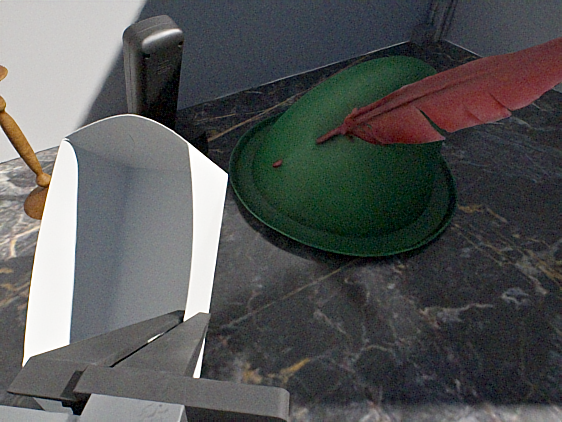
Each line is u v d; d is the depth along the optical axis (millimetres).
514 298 302
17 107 385
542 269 321
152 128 198
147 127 199
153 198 239
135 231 243
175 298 225
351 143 301
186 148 204
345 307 295
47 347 218
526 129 465
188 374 160
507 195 384
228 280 311
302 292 304
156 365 101
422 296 302
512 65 205
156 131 200
